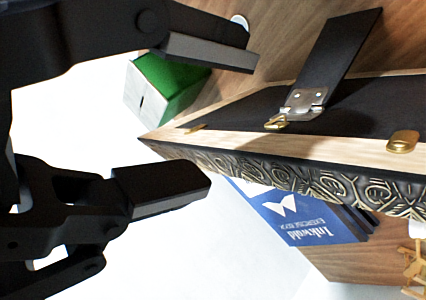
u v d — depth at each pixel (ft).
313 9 0.685
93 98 1.890
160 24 0.179
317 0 0.662
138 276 1.552
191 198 0.333
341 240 1.093
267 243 1.911
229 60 0.242
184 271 1.650
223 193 1.946
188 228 1.764
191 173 0.360
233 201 1.949
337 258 1.359
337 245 1.287
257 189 1.310
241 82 1.052
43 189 0.230
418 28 0.535
